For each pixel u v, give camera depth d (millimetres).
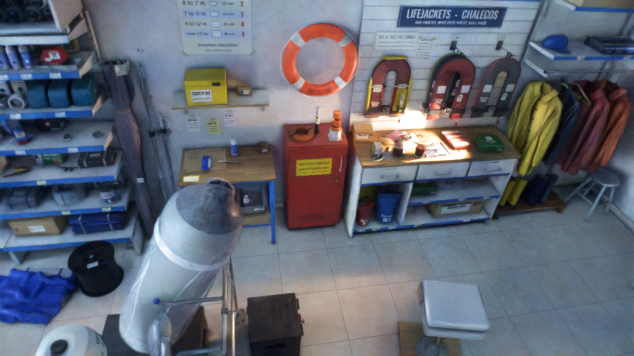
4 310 2900
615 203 4248
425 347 2905
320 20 2933
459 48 3241
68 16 2362
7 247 3123
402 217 3727
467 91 3293
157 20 2734
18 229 3170
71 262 3021
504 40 3264
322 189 3486
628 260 3742
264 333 2632
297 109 3375
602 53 3170
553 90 3181
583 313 3257
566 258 3723
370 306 3212
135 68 2916
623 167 4126
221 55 2969
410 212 3945
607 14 3306
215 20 2799
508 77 3285
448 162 3352
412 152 3384
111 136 2987
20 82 2680
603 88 3444
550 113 3194
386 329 3060
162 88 3049
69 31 2364
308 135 3264
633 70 3290
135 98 3061
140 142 3123
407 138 3458
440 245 3770
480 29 3165
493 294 3364
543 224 4071
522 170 3557
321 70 3187
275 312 2758
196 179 3097
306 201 3544
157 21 2738
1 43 2267
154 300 1977
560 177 4534
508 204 4092
